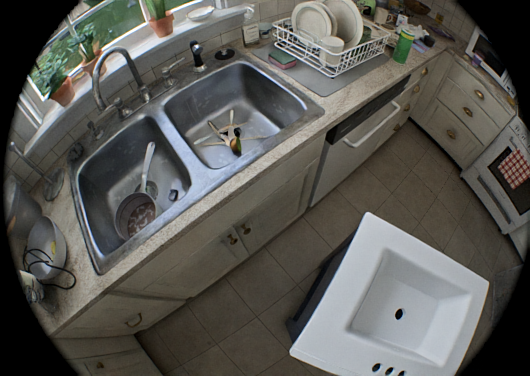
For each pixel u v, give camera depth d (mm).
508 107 832
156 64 779
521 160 849
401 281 686
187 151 659
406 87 1032
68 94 546
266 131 931
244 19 859
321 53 753
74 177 643
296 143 661
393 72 822
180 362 1118
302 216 1529
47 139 596
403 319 630
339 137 841
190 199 594
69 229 561
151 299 812
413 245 616
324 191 1345
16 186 440
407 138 1789
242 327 1236
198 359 1135
